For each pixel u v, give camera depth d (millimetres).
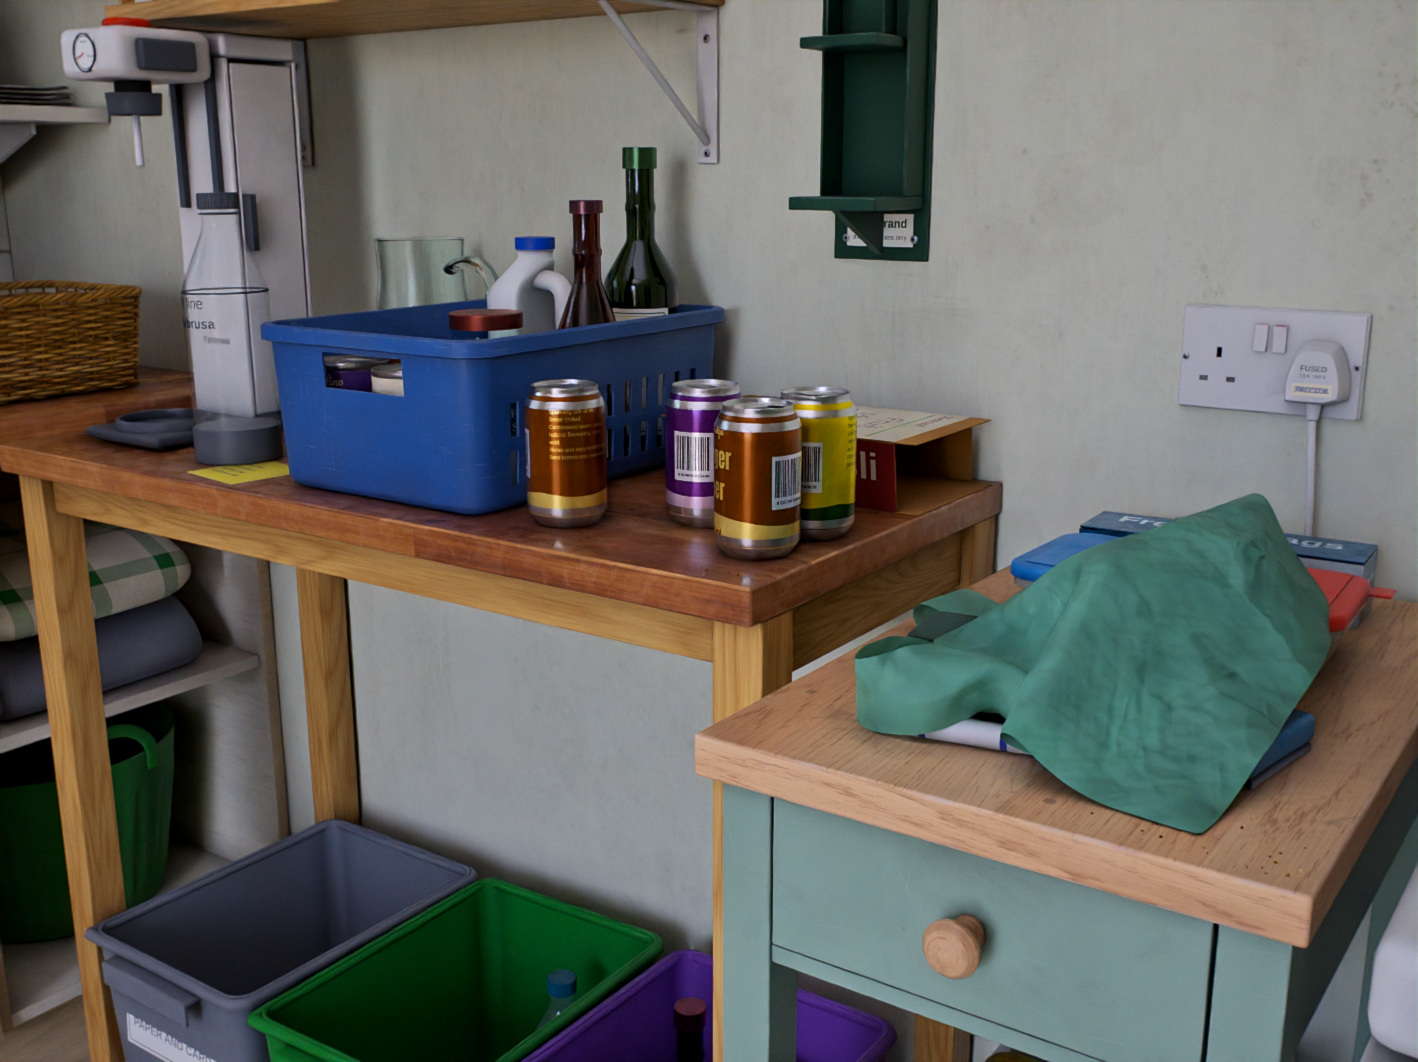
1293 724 829
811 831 864
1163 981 751
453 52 1633
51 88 2001
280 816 2099
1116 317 1256
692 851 1670
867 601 1188
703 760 880
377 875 1902
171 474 1392
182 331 2027
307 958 1924
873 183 1358
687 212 1493
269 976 1875
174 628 1955
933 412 1377
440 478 1219
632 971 1575
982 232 1311
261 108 1558
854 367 1416
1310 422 1157
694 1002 1511
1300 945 687
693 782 1648
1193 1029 747
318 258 1833
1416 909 670
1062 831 750
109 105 1472
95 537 1934
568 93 1551
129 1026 1660
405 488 1247
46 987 1850
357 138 1749
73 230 2130
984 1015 820
